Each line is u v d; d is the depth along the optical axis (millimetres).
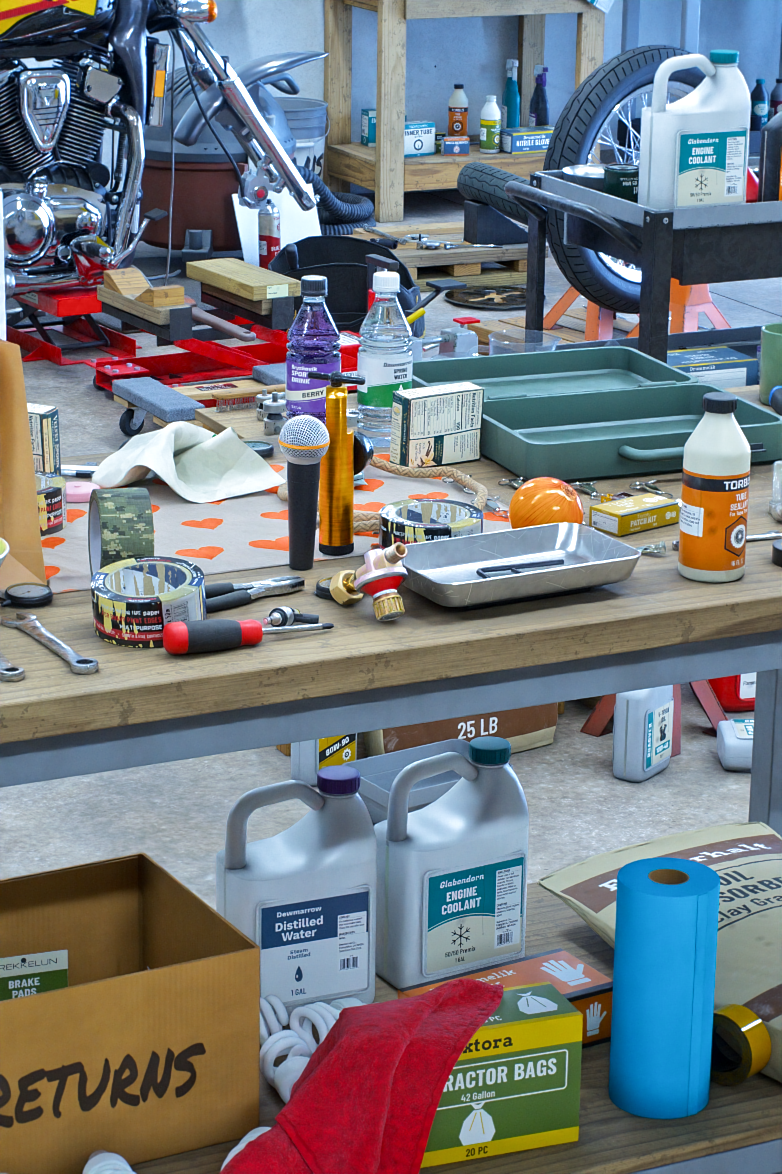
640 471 3411
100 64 7737
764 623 2983
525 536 3051
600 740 5062
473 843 3511
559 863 4534
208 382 7568
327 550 3083
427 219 9885
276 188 8072
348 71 10059
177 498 3291
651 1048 3224
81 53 7724
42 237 7634
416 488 3348
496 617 2897
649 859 3267
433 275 8769
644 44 10639
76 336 8046
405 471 3378
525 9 9808
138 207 7835
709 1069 3272
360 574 2890
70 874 3333
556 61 10499
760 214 5156
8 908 3306
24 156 7686
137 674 2715
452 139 9897
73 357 7817
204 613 2821
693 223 5100
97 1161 3032
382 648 2799
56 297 7681
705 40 10747
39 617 2874
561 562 3015
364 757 4964
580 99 7251
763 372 3756
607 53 10582
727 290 8812
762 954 3449
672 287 7420
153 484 3346
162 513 3232
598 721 5080
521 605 2935
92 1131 3090
